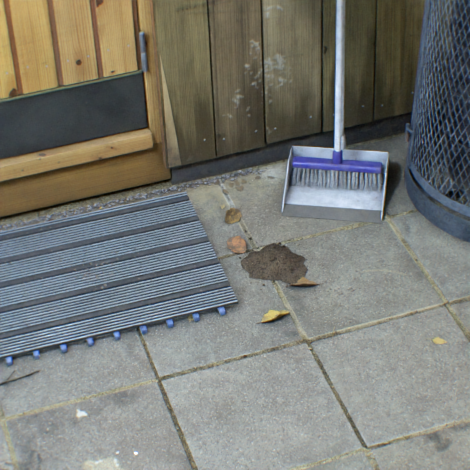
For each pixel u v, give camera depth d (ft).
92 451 9.520
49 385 10.044
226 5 10.991
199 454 9.462
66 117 11.245
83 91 11.150
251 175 11.974
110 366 10.176
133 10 10.863
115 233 11.307
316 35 11.444
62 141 11.372
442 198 11.128
